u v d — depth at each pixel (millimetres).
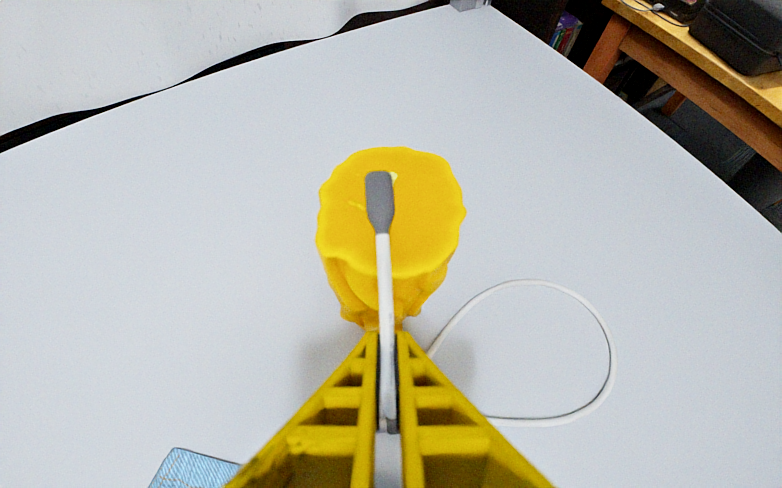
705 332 257
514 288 271
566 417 221
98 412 214
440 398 88
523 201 314
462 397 87
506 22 475
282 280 267
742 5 569
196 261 272
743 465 209
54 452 200
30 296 250
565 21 935
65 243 275
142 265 268
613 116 382
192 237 282
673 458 212
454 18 473
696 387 235
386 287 113
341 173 157
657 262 288
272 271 270
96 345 235
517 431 220
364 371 99
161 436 210
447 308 261
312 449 75
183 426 213
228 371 232
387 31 447
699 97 710
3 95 310
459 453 75
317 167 325
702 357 247
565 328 256
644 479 206
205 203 300
